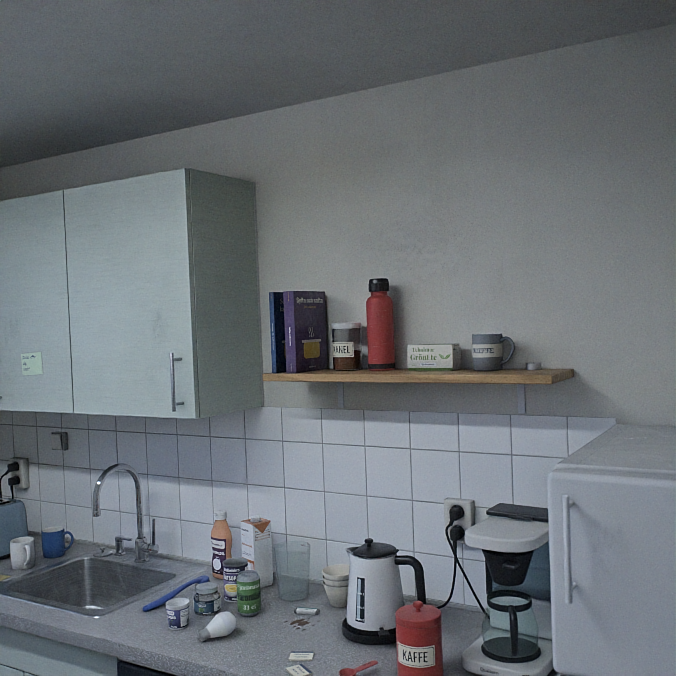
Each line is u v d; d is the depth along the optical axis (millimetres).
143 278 2275
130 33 1744
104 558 2722
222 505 2577
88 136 2662
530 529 1760
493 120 2046
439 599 2179
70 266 2437
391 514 2247
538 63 1978
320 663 1830
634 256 1878
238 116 2478
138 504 2663
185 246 2185
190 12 1639
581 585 1333
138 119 2468
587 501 1321
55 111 2343
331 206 2316
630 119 1869
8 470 3052
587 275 1937
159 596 2325
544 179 1983
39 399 2542
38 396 2544
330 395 2347
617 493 1295
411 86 2164
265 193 2440
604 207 1909
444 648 1886
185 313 2196
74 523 2963
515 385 2046
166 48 1847
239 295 2375
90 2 1570
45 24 1674
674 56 1813
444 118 2117
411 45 1889
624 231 1887
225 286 2318
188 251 2182
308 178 2354
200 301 2220
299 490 2412
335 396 2338
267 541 2377
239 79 2102
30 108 2301
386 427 2243
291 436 2419
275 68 2022
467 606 2127
